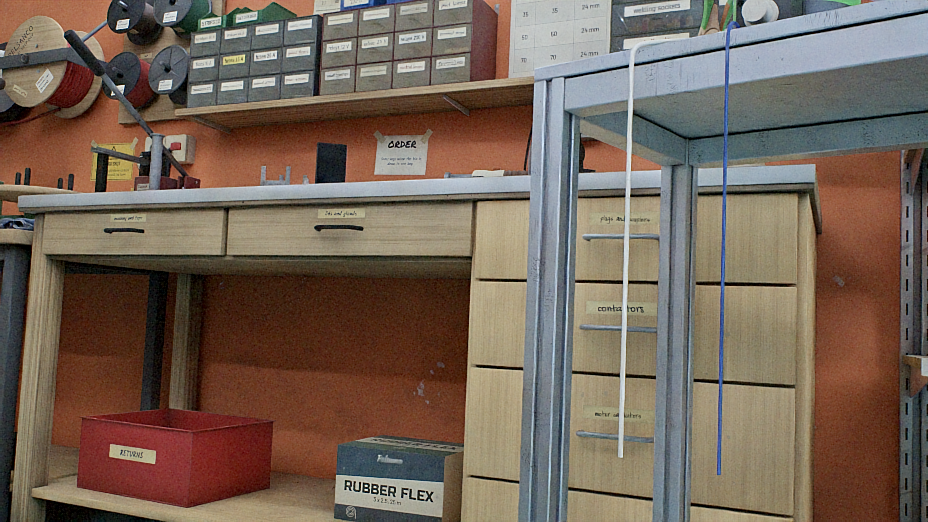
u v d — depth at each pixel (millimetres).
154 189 1933
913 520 1648
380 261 1595
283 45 2242
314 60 2190
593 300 1385
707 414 1292
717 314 1299
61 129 2823
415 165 2225
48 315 1984
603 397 1364
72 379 2701
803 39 746
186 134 2581
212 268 2085
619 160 1990
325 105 2184
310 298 2334
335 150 1992
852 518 1717
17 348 2047
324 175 1982
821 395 1761
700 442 1293
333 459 2258
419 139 2227
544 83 921
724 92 812
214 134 2533
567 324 906
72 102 2719
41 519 1972
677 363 1144
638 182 1355
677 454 1133
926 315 1649
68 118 2764
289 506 1876
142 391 2461
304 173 2379
